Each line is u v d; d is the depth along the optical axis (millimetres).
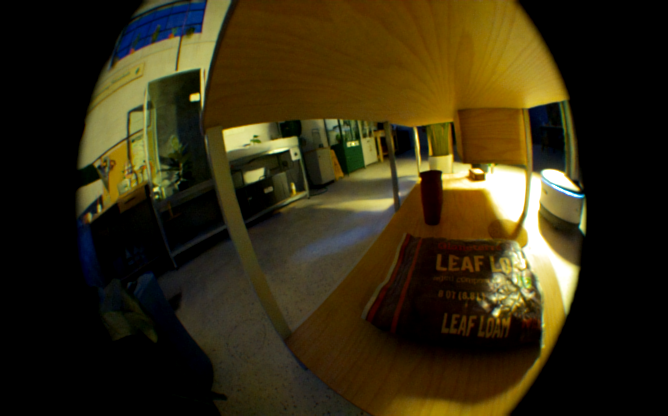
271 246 1213
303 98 239
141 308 84
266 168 2543
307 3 60
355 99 308
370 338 264
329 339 284
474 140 491
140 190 764
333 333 297
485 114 411
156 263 1150
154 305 184
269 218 1982
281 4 55
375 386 169
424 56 136
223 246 1424
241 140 2178
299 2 58
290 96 215
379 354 225
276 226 1632
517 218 333
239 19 53
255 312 596
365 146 4056
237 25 57
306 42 104
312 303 613
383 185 2096
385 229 666
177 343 205
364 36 106
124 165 701
